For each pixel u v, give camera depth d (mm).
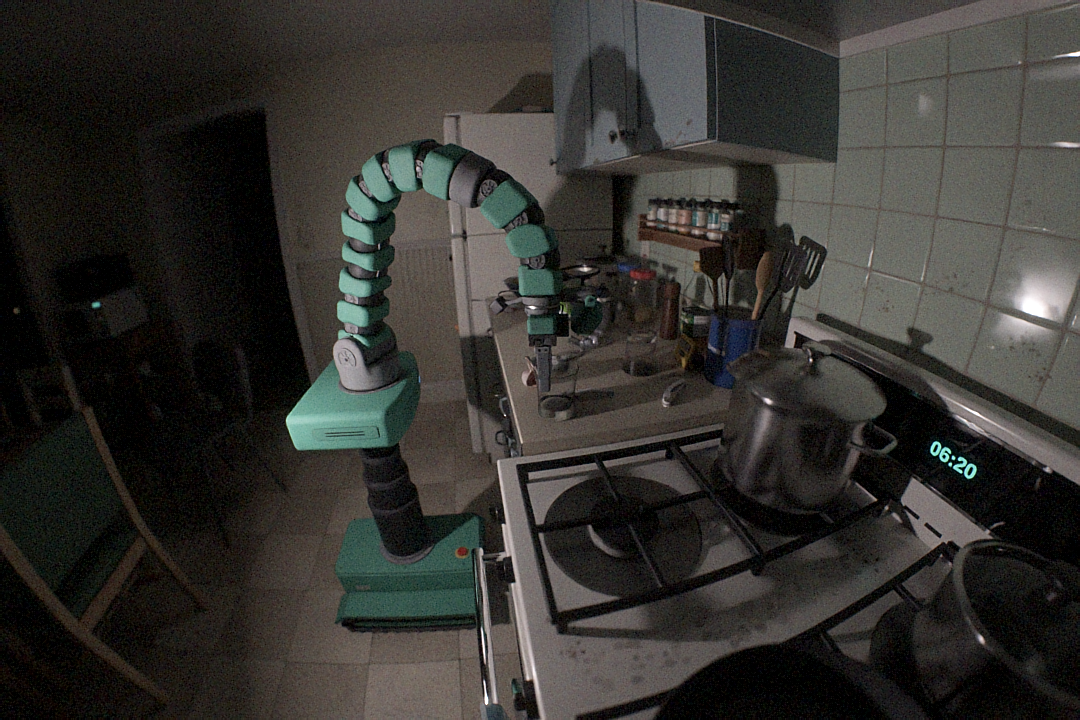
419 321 2383
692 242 1087
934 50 311
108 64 1007
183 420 1442
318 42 1528
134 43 957
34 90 888
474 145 1382
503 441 1814
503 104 1995
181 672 767
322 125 1855
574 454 647
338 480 1808
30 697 417
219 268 2624
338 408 805
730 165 830
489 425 1842
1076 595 112
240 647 911
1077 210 196
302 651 949
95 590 606
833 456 373
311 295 2198
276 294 3653
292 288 2147
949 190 355
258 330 3241
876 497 426
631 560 431
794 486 404
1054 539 188
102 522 694
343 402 831
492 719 341
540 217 606
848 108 493
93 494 679
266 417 2375
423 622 1058
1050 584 131
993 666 131
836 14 375
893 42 362
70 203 1565
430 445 2116
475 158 589
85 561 647
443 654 1001
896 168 434
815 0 356
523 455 654
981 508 279
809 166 618
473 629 1092
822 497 396
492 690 380
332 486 1761
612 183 1524
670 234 1099
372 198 678
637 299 1329
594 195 1530
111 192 1655
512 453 981
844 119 509
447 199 629
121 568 724
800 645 227
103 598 623
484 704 359
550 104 2034
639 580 401
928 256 409
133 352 1723
